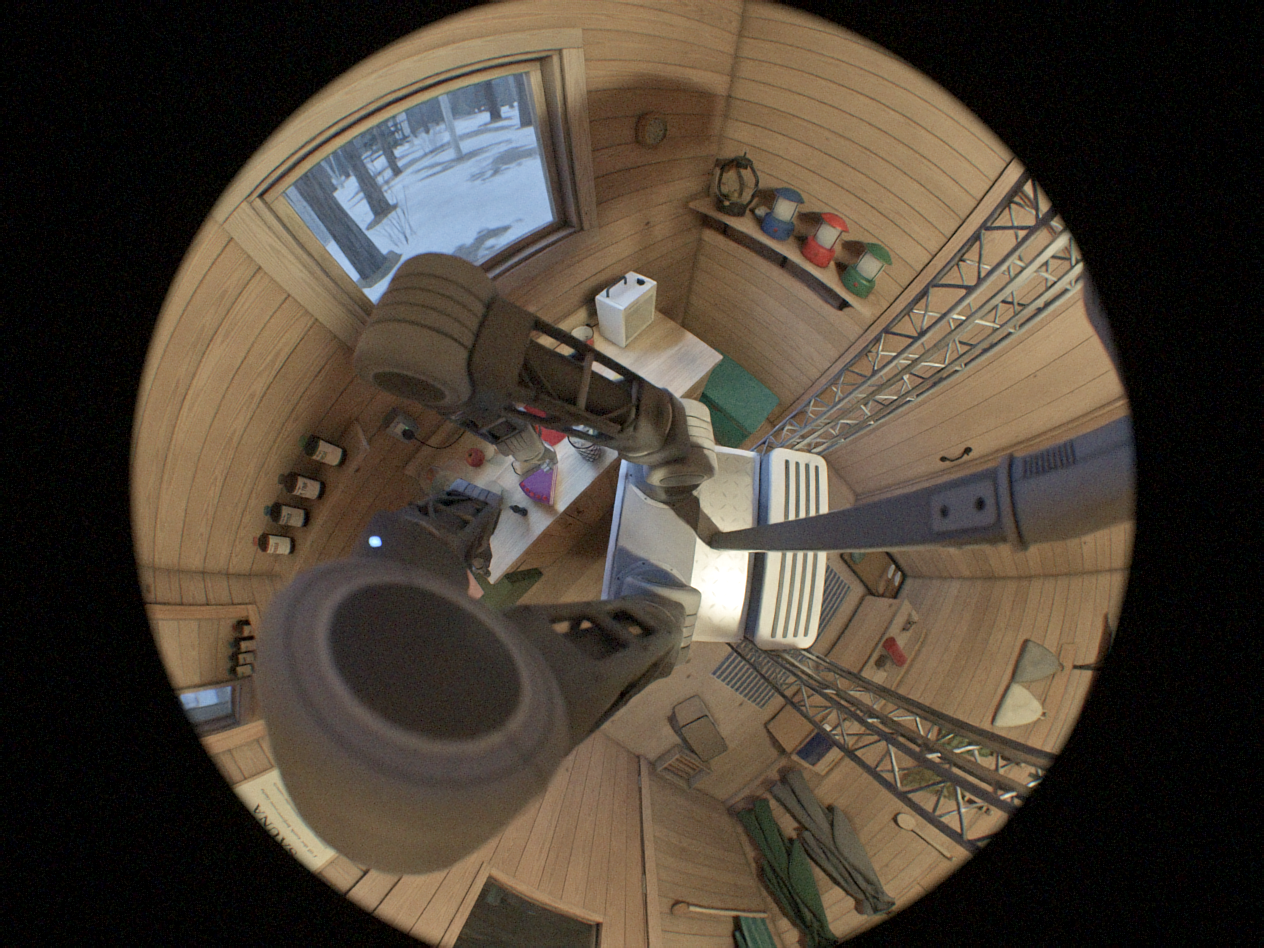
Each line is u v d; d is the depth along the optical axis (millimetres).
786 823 750
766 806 907
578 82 205
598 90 250
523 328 186
